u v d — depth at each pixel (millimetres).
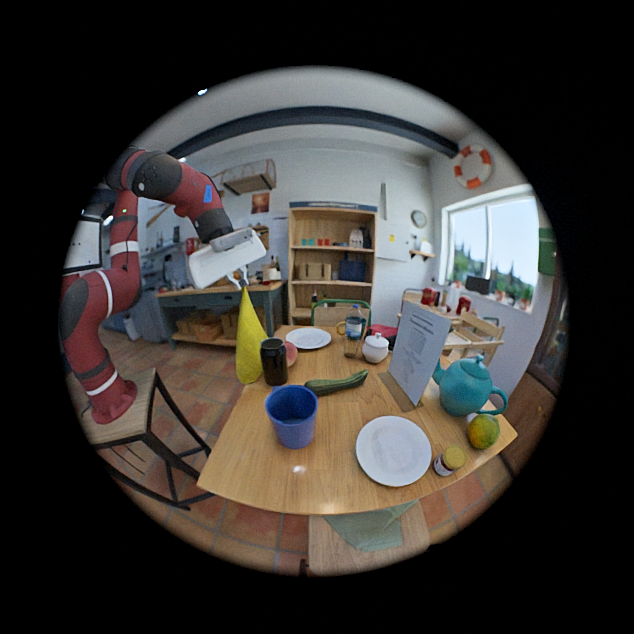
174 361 1449
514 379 553
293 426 177
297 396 256
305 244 1641
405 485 129
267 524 301
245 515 324
